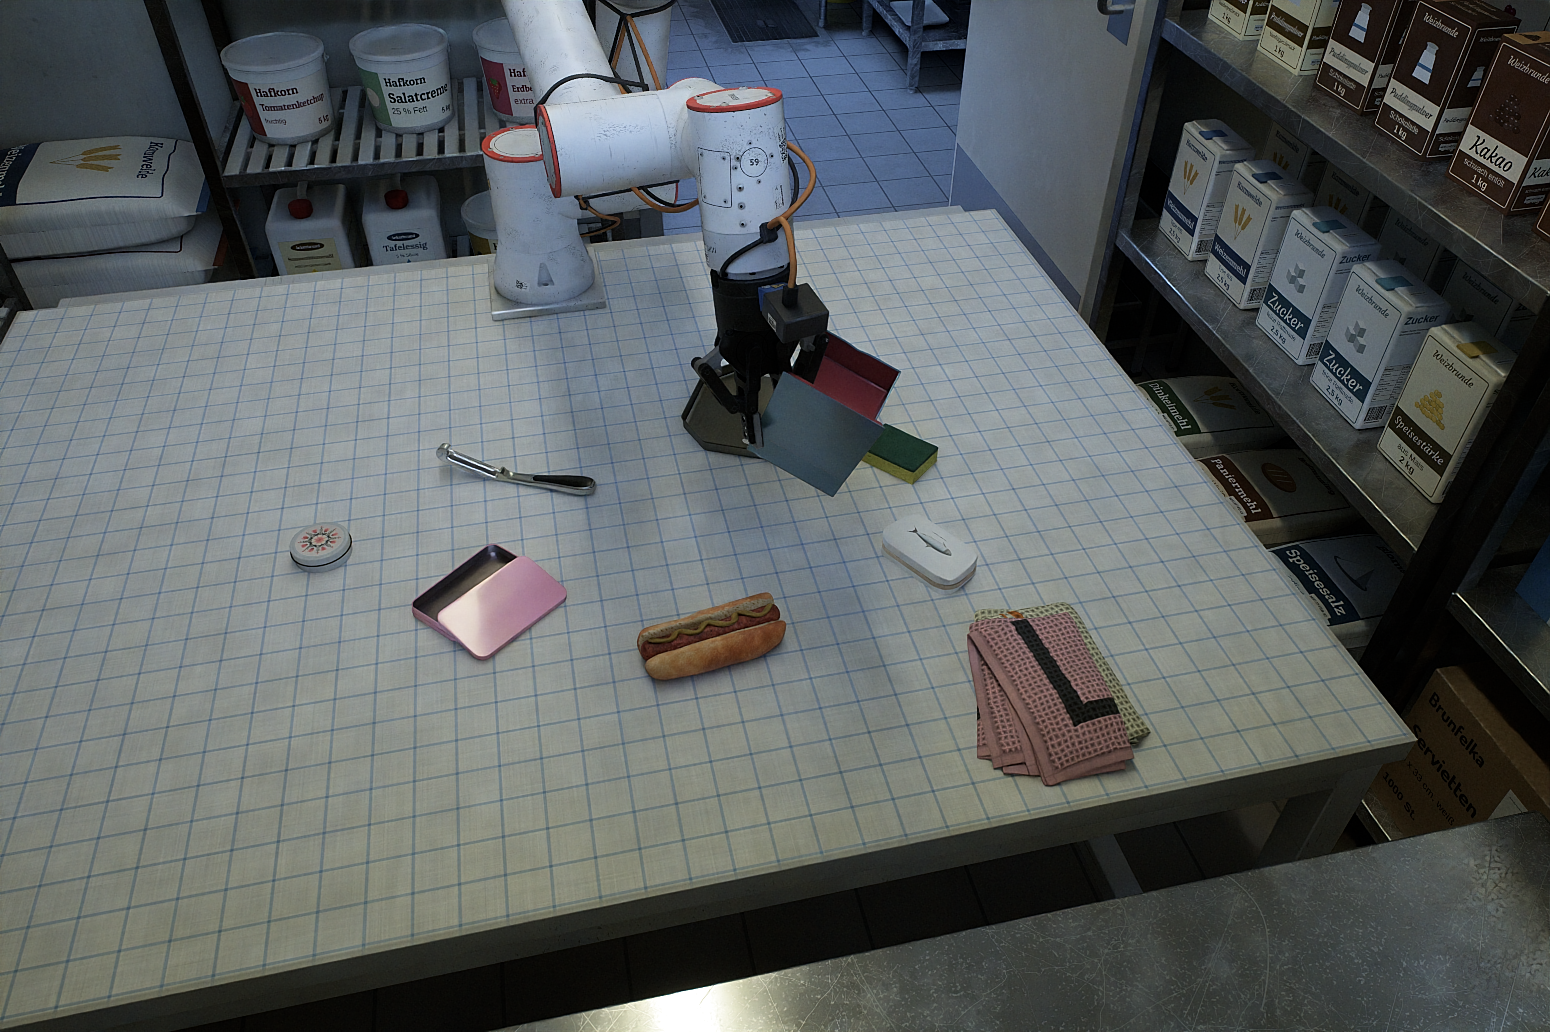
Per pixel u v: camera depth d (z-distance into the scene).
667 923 1.020
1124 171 2.383
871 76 4.745
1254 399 2.669
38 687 1.132
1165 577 1.257
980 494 1.360
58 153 2.799
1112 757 1.051
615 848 1.000
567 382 1.529
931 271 1.756
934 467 1.398
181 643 1.176
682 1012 0.890
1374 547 2.284
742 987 0.905
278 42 2.731
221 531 1.305
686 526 1.315
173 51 2.435
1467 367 1.663
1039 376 1.546
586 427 1.455
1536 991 0.906
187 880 0.974
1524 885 0.976
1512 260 1.465
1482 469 1.550
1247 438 2.581
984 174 3.317
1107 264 2.514
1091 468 1.398
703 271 1.753
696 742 1.086
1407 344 1.807
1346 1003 0.898
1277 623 1.206
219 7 2.825
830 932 1.898
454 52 3.043
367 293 1.699
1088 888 1.961
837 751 1.079
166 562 1.266
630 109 0.983
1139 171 2.366
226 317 1.647
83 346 1.588
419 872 0.981
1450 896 0.968
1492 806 1.652
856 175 4.043
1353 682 1.145
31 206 2.646
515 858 0.992
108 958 0.922
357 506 1.338
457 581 1.246
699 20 5.249
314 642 1.178
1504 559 1.705
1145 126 2.300
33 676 1.142
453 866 0.986
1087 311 2.833
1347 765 1.094
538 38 1.048
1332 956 0.927
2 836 1.006
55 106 2.918
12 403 1.487
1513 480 1.499
